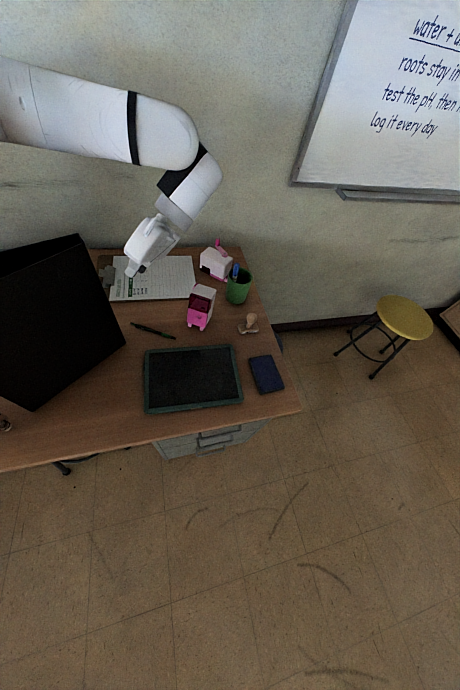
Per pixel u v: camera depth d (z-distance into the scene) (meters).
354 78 0.636
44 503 1.032
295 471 1.244
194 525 1.064
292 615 0.953
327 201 0.941
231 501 1.132
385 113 0.719
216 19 0.515
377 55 0.608
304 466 1.263
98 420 0.543
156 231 0.399
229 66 0.577
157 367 0.619
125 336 0.671
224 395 0.604
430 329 1.318
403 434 1.442
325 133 0.729
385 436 1.419
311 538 1.098
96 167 0.687
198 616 0.915
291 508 1.151
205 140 0.690
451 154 0.874
